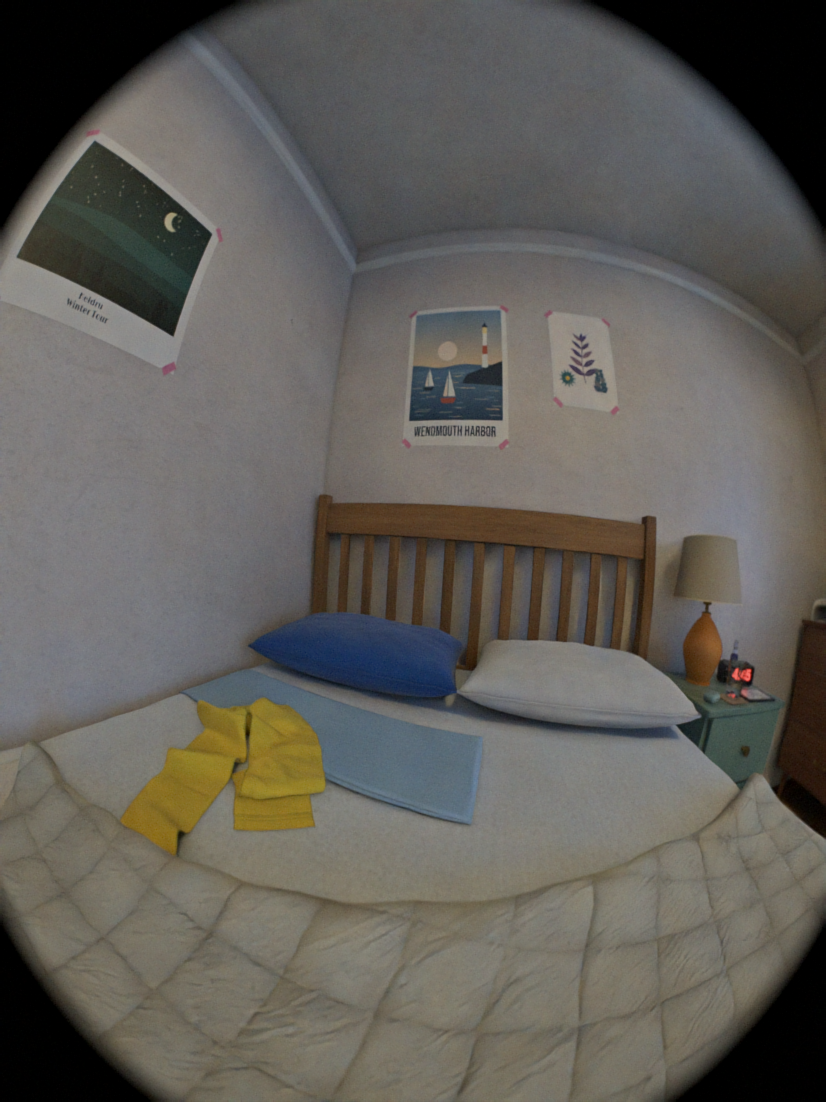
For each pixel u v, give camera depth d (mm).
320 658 766
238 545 880
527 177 759
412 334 1232
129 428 457
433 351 1206
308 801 374
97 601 419
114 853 134
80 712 351
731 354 747
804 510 611
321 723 589
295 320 980
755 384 703
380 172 834
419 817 377
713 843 176
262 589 1009
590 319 996
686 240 630
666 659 944
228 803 321
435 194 949
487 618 1163
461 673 1016
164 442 566
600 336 989
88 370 309
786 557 689
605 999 90
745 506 792
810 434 531
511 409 1121
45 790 118
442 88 412
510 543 1062
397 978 140
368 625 893
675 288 826
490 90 388
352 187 907
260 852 269
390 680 715
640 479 973
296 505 1170
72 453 320
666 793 348
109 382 373
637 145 351
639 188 547
